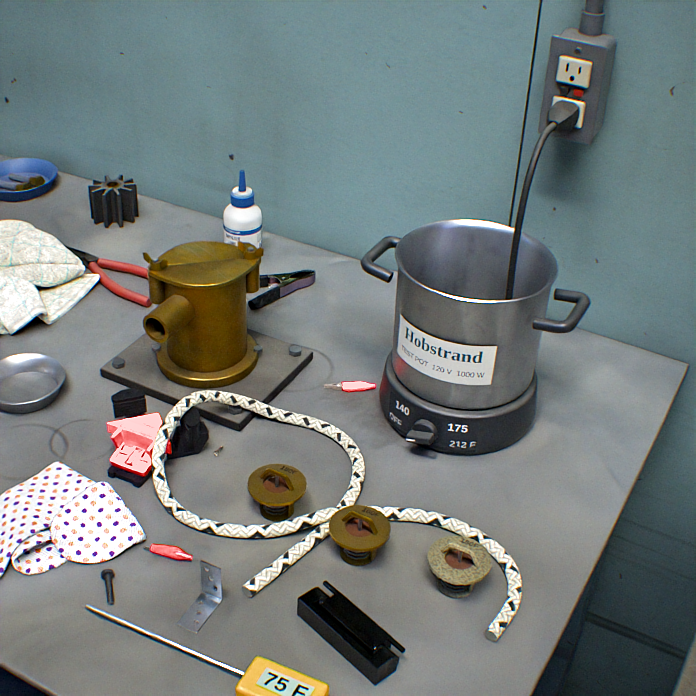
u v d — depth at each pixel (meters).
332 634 0.821
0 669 1.670
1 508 0.936
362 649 0.801
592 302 1.184
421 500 0.969
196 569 0.895
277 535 0.921
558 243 1.167
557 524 0.945
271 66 1.241
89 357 1.144
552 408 1.084
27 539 0.895
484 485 0.987
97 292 1.253
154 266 1.031
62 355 1.147
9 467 0.996
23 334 1.179
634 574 1.363
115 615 0.851
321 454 1.020
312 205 1.322
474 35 1.086
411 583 0.886
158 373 1.101
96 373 1.121
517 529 0.940
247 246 1.113
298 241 1.366
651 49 0.994
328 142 1.258
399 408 1.024
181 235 1.370
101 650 0.822
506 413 0.999
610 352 1.169
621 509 0.963
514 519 0.950
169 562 0.901
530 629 0.845
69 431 1.041
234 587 0.879
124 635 0.835
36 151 1.535
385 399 1.051
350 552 0.900
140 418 1.001
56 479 0.969
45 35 1.402
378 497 0.972
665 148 1.041
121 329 1.190
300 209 1.336
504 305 0.920
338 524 0.895
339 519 0.900
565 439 1.044
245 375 1.095
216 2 1.232
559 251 1.172
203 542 0.921
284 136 1.287
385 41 1.145
